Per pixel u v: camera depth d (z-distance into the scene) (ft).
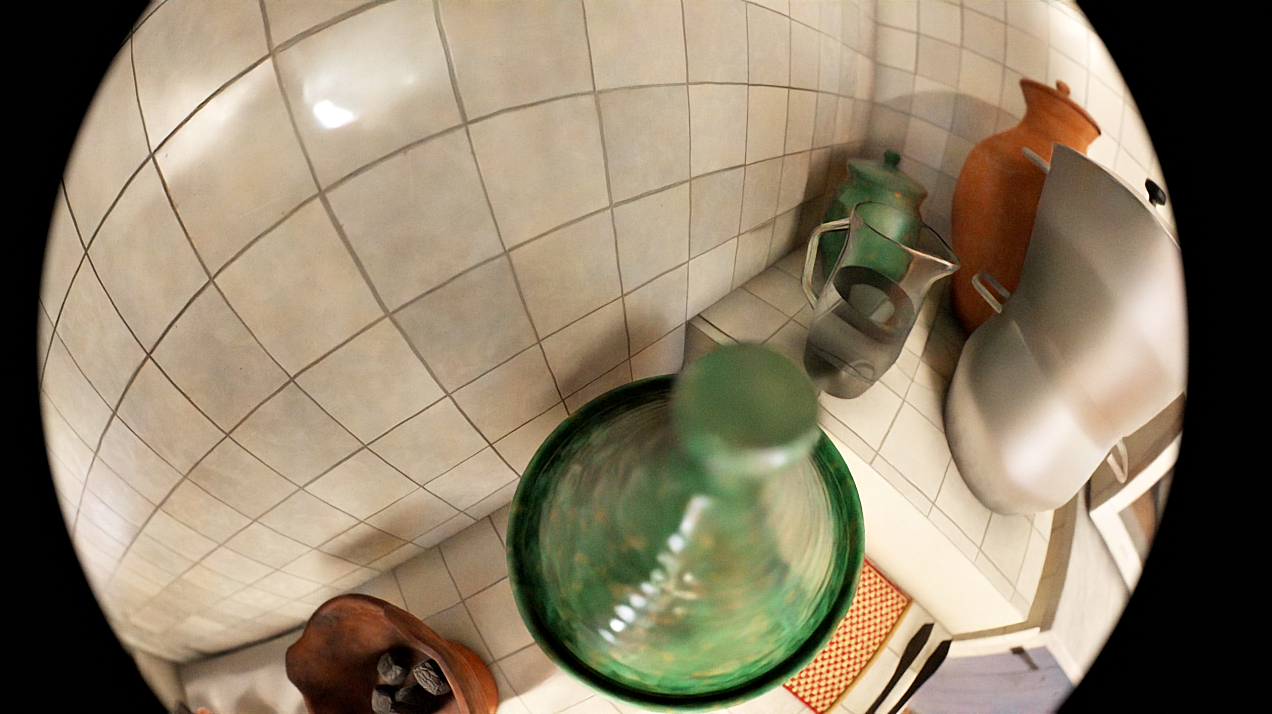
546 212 0.776
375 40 0.313
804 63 0.931
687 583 0.380
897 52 1.035
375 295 0.616
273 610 0.731
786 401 0.264
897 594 0.805
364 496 0.871
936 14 0.575
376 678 0.599
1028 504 0.365
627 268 1.060
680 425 0.274
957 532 0.590
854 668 0.643
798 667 0.388
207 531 0.407
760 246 1.512
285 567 0.725
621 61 0.620
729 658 0.399
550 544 0.610
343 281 0.548
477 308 0.811
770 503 0.349
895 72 1.156
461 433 1.015
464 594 1.121
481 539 1.316
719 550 0.352
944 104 0.995
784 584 0.405
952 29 0.560
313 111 0.323
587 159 0.750
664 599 0.402
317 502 0.743
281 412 0.556
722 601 0.380
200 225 0.249
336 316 0.573
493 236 0.728
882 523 0.884
